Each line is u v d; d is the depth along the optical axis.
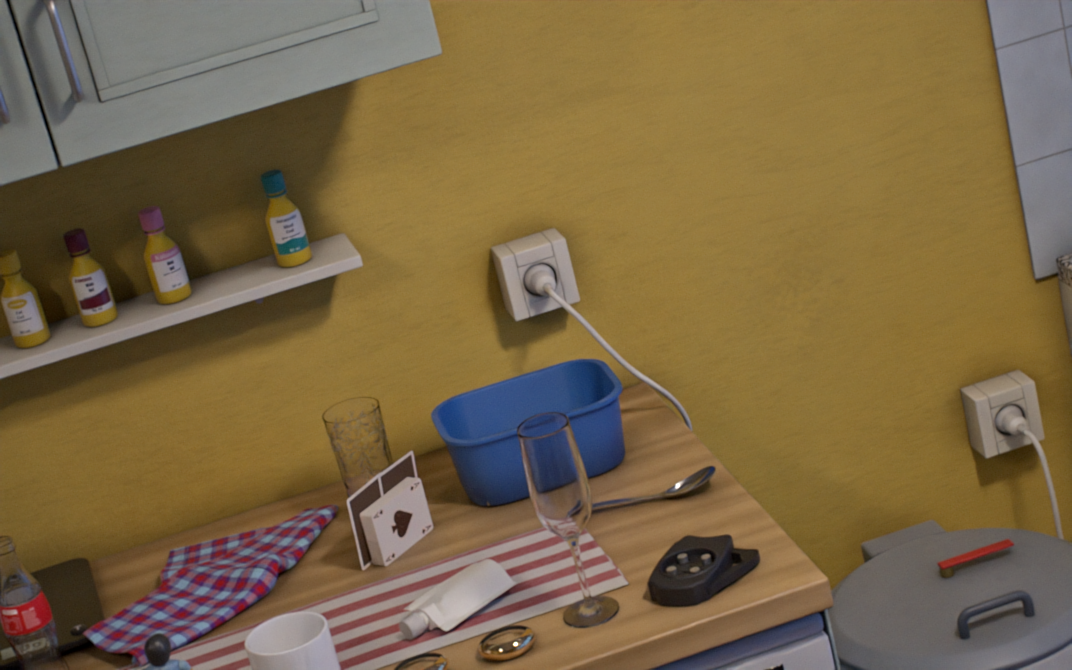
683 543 2.803
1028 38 3.265
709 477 2.939
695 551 2.785
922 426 3.397
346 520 3.105
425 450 3.235
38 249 3.041
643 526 2.914
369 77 3.079
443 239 3.160
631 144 3.184
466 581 2.817
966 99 3.277
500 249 3.162
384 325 3.174
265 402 3.165
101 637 2.932
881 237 3.303
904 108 3.260
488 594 2.812
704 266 3.255
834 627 3.189
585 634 2.719
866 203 3.285
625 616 2.735
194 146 3.051
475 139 3.133
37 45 2.652
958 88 3.270
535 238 3.169
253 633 2.679
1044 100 3.295
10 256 2.974
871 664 3.108
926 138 3.279
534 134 3.150
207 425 3.155
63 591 3.061
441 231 3.157
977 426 3.372
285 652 2.622
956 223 3.324
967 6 3.240
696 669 2.733
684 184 3.217
